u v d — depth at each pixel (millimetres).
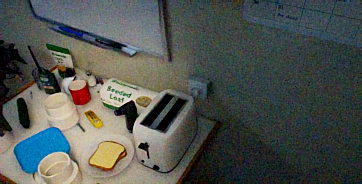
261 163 1306
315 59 875
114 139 1208
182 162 1129
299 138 1101
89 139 1227
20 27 1636
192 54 1111
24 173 1117
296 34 857
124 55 1327
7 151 1196
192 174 1688
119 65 1394
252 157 1313
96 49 1407
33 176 1105
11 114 1349
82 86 1395
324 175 1154
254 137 1224
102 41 1277
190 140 1165
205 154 1492
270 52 936
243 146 1297
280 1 821
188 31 1052
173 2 1008
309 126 1042
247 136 1242
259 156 1283
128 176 1092
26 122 1273
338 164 1083
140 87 1280
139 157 1094
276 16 852
